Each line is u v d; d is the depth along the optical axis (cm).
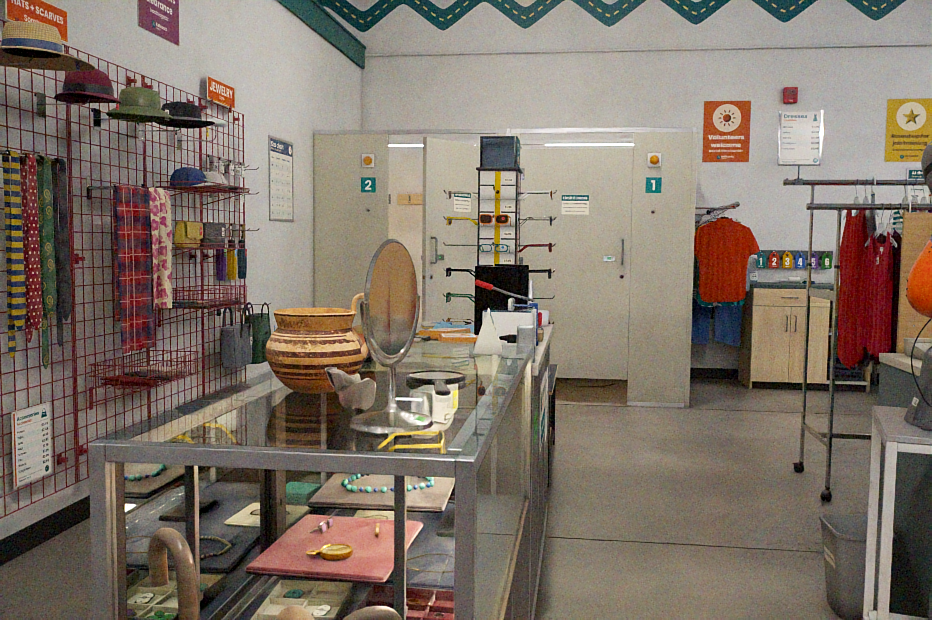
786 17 765.3
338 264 681.7
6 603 286.8
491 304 294.4
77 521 368.0
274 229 596.7
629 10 783.1
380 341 116.2
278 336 143.0
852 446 528.8
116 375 380.8
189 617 97.7
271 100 585.9
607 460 487.6
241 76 534.0
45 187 317.2
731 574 319.1
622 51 785.3
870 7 755.3
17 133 324.3
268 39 578.0
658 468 471.2
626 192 647.5
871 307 411.4
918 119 756.5
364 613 97.8
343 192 676.8
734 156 779.8
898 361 284.0
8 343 303.6
